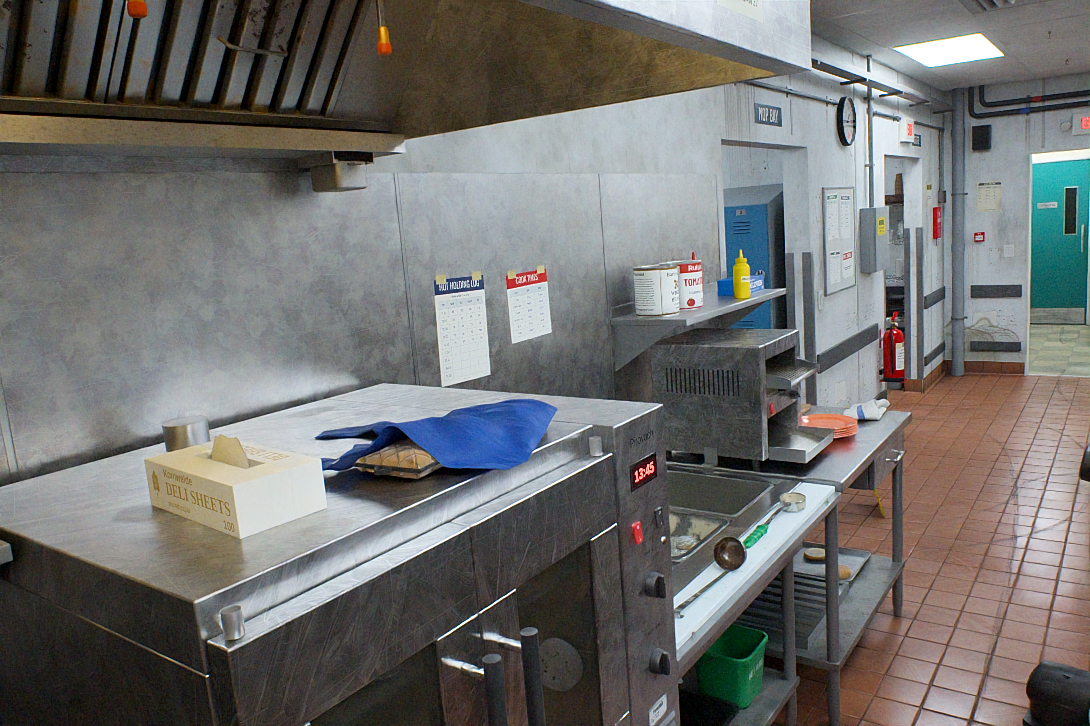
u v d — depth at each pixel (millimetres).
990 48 5593
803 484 2641
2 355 1392
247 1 1470
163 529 1085
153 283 1605
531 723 1181
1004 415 6503
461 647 1132
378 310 2085
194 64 1493
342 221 1981
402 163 2141
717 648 2811
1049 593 3600
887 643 3308
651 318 2910
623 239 3051
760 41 1184
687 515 2449
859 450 2914
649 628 1575
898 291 8324
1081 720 2349
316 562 981
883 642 3318
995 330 7886
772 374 2900
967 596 3640
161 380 1626
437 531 1128
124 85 1404
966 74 6756
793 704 2771
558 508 1311
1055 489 4826
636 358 3160
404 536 1099
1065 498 4678
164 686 930
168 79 1451
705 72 1466
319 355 1940
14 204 1399
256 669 865
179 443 1493
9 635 1204
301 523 1069
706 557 2140
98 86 1364
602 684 1442
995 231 7735
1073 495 4712
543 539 1281
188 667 889
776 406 2853
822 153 4902
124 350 1563
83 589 1013
